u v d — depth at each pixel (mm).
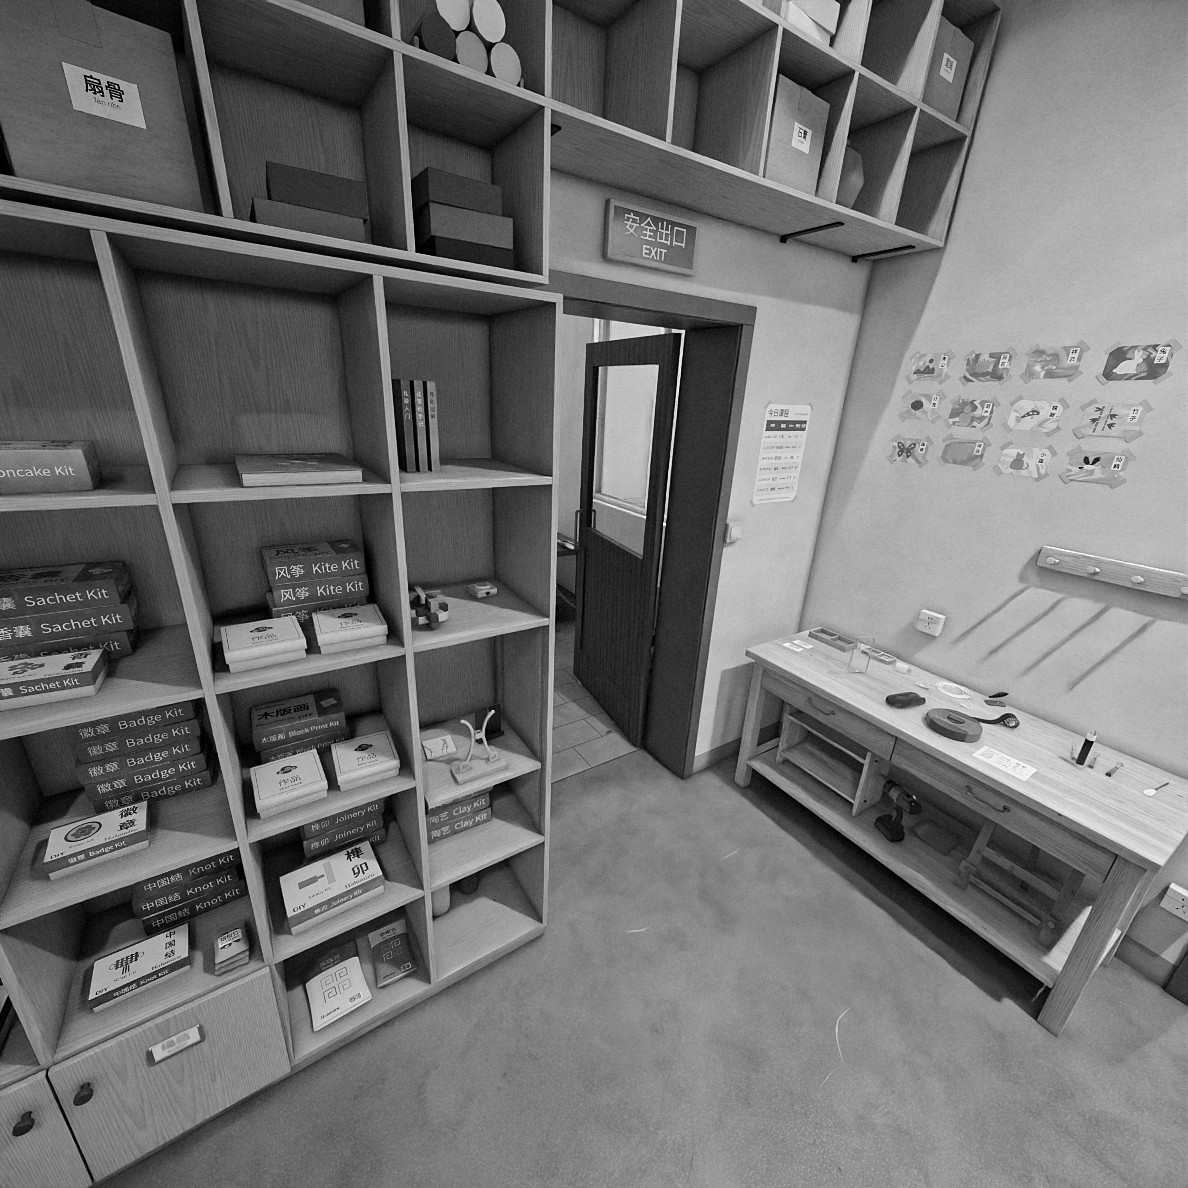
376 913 1502
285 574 1316
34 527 1165
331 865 1566
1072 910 1979
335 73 1101
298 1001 1647
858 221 1817
